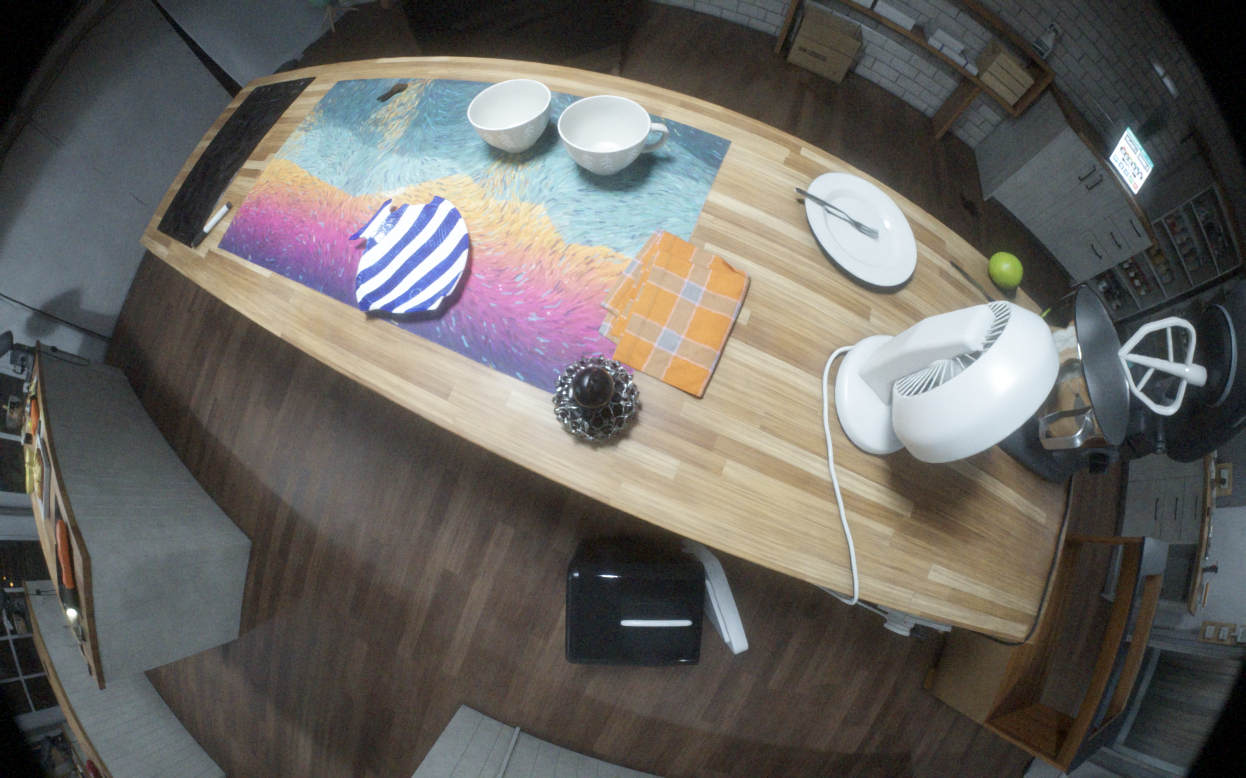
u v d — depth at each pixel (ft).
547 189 1.564
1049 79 2.268
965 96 4.118
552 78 1.705
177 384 4.506
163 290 4.863
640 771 3.740
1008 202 4.767
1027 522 1.329
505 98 1.479
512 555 4.204
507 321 1.464
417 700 3.861
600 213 1.542
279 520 4.196
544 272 1.496
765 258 1.518
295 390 4.490
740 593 4.142
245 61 4.770
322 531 4.194
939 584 1.298
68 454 1.678
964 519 1.343
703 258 1.483
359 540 4.192
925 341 0.965
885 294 1.505
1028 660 2.548
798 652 4.007
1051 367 0.617
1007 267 1.373
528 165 1.589
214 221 1.568
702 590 2.877
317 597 4.044
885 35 4.386
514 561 4.193
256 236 1.565
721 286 1.459
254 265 1.535
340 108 1.722
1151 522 2.869
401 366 1.439
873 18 4.168
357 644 3.961
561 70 1.719
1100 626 3.658
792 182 1.592
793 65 5.598
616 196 1.557
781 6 4.961
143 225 4.651
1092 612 3.762
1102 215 3.010
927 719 3.719
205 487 4.227
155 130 3.536
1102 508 4.164
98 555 1.426
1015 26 2.174
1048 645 2.555
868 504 1.361
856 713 3.819
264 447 4.355
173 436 4.348
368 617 4.032
